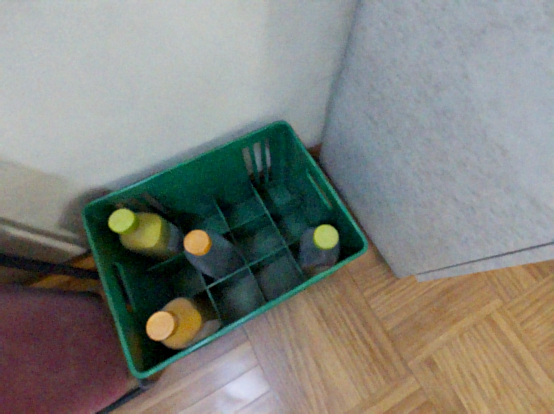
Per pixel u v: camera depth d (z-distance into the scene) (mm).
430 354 613
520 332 631
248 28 343
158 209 553
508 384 595
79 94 311
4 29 234
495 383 595
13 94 279
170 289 625
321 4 365
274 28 361
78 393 372
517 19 224
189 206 605
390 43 352
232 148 493
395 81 374
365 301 650
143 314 454
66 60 276
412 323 634
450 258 447
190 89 378
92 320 473
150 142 426
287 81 459
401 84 367
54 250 548
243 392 582
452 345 620
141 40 294
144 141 418
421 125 370
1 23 230
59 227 494
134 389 580
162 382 586
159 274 610
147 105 367
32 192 397
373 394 584
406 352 613
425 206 442
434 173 390
